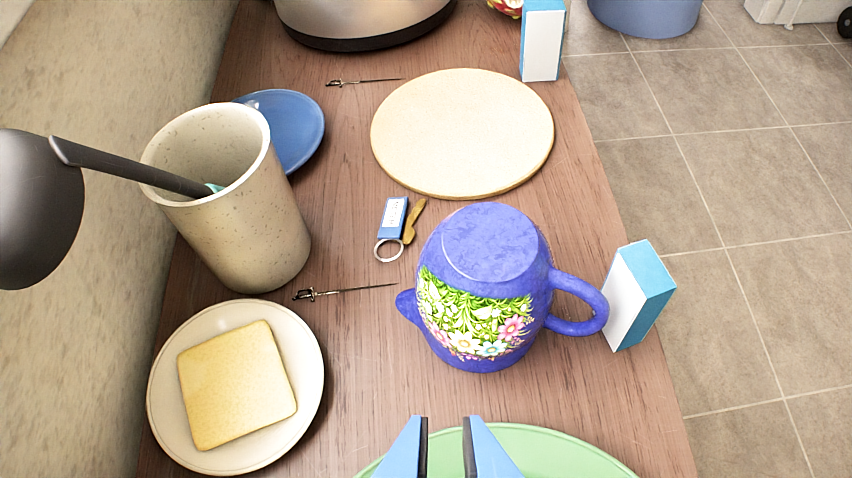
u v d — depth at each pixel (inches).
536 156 20.42
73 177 9.63
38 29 13.69
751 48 73.28
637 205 58.47
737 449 42.77
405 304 17.41
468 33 25.84
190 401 15.61
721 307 50.65
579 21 78.68
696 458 42.80
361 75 24.56
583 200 19.57
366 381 16.32
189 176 16.95
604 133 64.95
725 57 72.29
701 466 42.35
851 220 54.99
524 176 19.95
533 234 13.21
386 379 16.31
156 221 20.08
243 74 25.46
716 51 73.15
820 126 63.53
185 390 15.82
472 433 5.35
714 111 66.08
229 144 17.05
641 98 68.15
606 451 14.52
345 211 20.09
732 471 41.77
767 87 68.25
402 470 4.53
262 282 17.61
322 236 19.53
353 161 21.49
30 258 8.95
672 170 60.94
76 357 14.21
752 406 44.75
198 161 16.98
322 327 17.46
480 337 13.57
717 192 58.67
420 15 24.24
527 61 22.49
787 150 61.55
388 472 4.49
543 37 21.43
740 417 44.33
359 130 22.47
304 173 21.34
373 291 18.09
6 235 8.50
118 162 11.00
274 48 26.46
